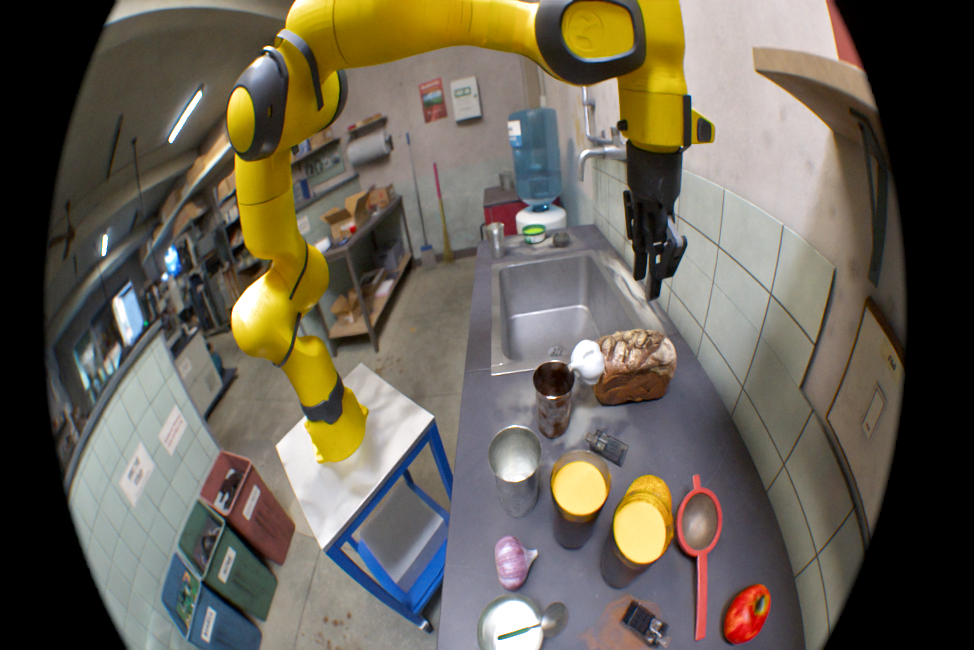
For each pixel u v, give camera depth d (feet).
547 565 0.959
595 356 1.298
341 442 1.907
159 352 2.269
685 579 0.679
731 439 1.021
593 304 2.992
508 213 5.672
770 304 0.780
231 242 9.988
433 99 8.897
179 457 2.368
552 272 3.161
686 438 1.166
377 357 7.433
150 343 2.073
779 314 0.714
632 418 1.389
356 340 8.325
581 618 0.750
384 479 1.787
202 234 10.304
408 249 11.458
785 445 0.610
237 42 4.651
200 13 1.859
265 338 1.338
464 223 10.879
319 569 3.230
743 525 0.676
